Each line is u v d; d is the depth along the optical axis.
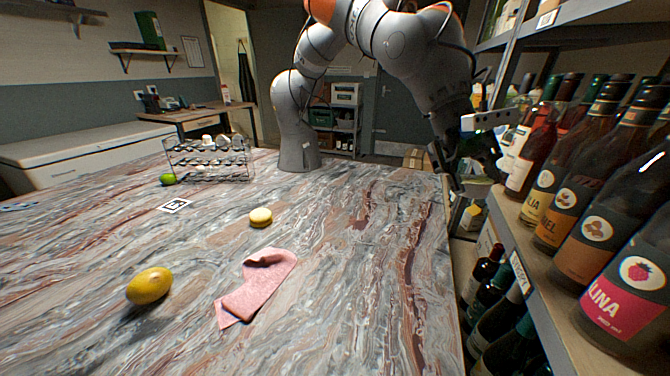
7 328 0.446
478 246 1.018
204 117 2.326
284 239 0.679
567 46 1.244
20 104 1.589
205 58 2.807
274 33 3.317
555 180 0.444
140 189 0.948
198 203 0.854
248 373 0.383
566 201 0.389
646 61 0.770
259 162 1.220
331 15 0.578
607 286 0.280
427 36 0.376
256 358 0.403
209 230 0.715
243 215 0.787
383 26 0.424
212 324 0.455
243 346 0.420
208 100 2.955
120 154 1.688
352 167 1.166
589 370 0.275
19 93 1.576
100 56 1.922
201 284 0.538
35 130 1.673
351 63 3.296
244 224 0.743
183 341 0.427
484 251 0.943
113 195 0.903
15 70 1.543
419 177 1.065
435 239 0.683
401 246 0.656
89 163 1.536
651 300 0.245
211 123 2.417
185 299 0.503
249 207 0.832
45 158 1.346
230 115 4.577
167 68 2.426
